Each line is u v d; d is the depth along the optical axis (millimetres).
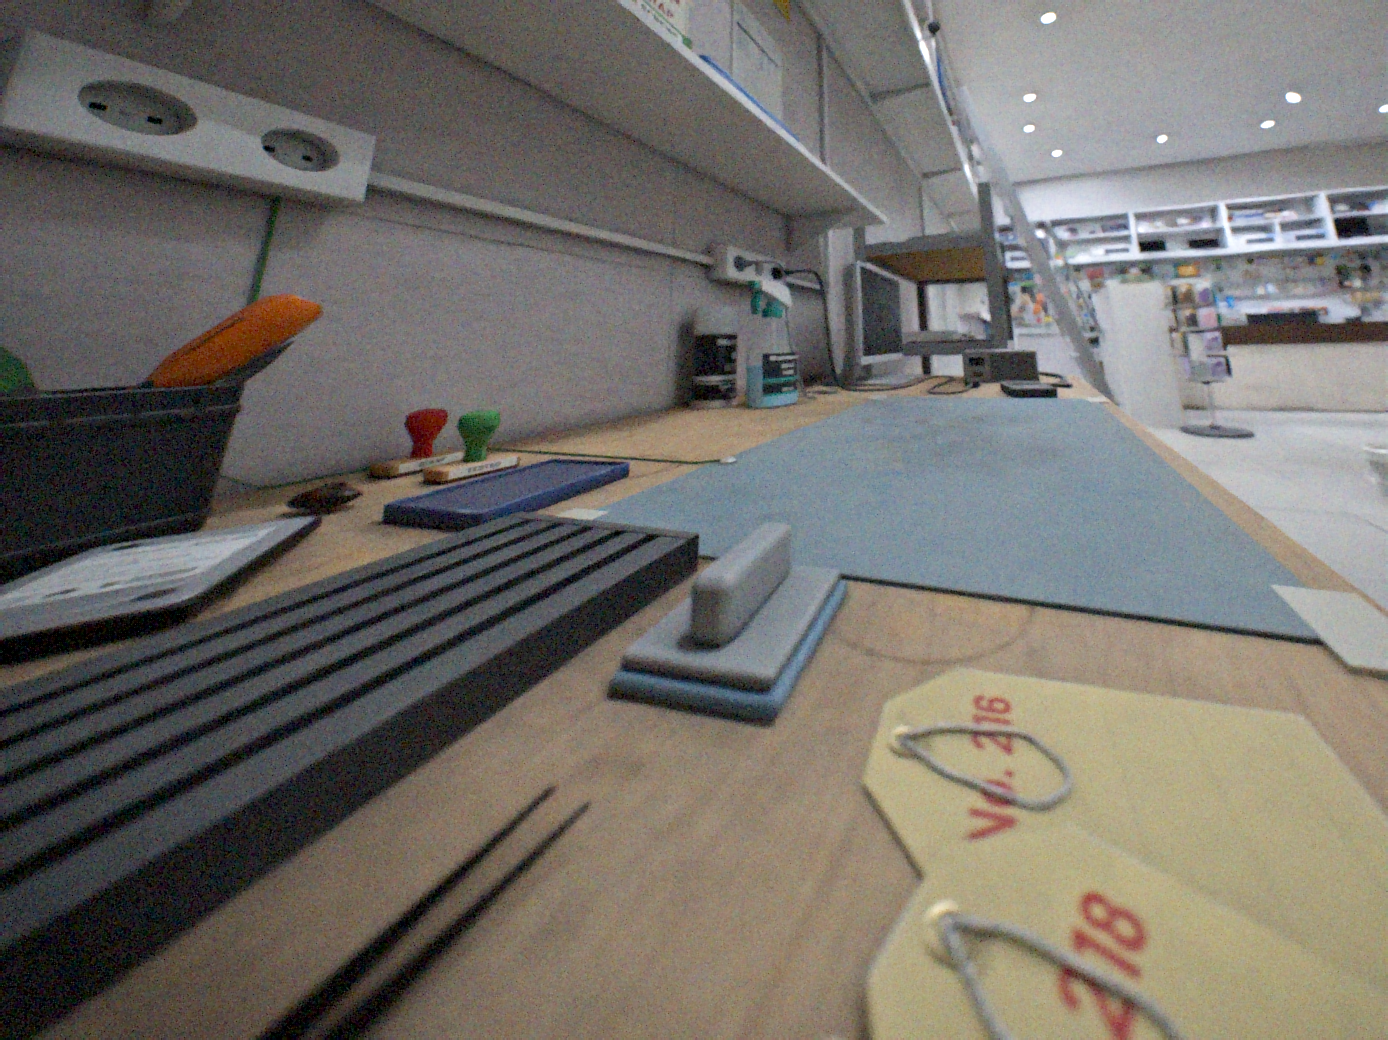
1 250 255
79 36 284
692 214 808
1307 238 5434
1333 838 84
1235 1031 59
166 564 188
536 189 547
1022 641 142
